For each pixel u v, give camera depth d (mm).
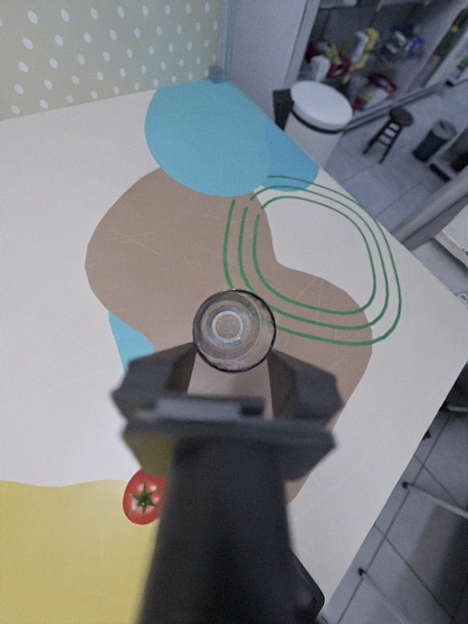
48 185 397
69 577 240
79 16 391
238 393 340
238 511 77
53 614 228
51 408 287
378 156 1962
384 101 2090
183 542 73
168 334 350
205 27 519
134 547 258
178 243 410
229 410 101
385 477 341
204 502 79
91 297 345
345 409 366
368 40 1338
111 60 460
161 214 425
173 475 94
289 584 72
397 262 510
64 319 327
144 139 483
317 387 120
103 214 400
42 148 422
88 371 310
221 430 93
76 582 239
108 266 368
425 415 391
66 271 351
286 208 498
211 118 554
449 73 2506
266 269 430
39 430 277
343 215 528
